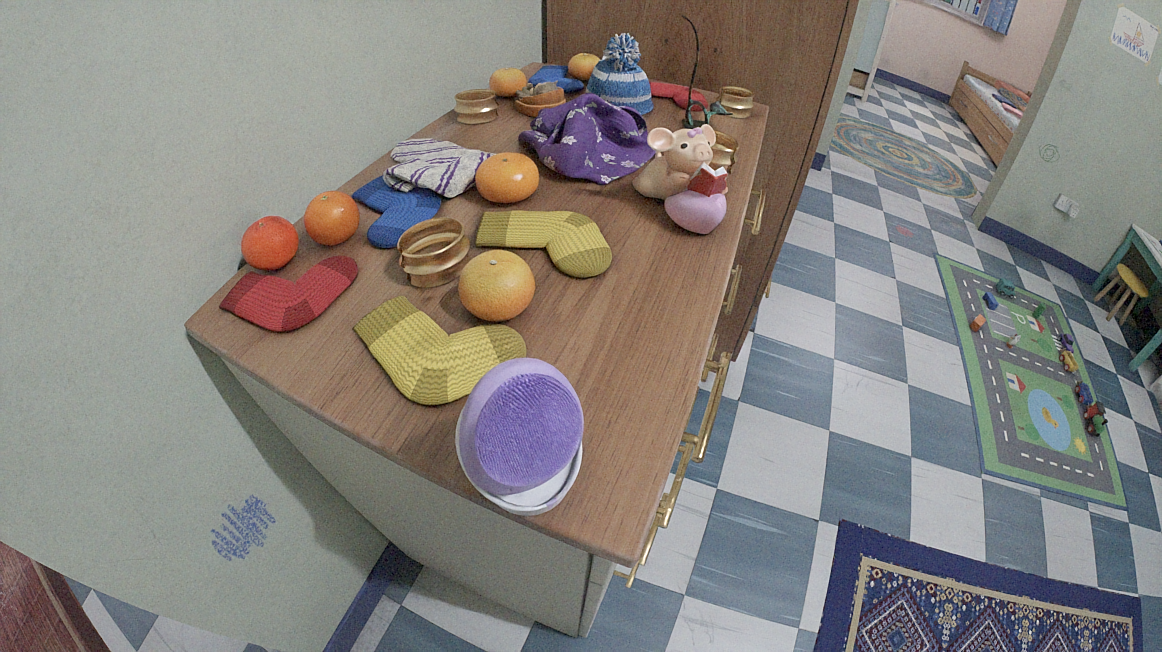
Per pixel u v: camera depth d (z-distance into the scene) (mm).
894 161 2600
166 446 392
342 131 527
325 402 328
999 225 2041
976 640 814
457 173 498
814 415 1324
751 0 691
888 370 1443
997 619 839
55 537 250
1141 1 835
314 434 448
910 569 980
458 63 691
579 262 421
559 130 544
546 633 921
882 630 881
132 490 349
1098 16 1047
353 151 559
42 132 192
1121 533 912
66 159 222
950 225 2131
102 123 243
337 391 335
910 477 1169
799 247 1883
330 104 491
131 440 345
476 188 528
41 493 238
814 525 1091
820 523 1094
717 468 1211
